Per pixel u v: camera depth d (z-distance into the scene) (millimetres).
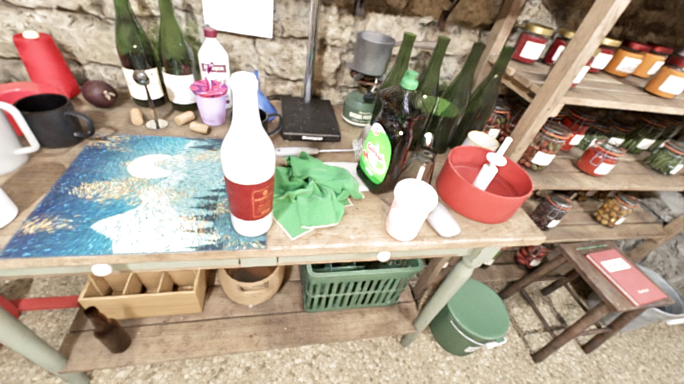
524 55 869
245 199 467
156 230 517
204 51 749
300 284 1166
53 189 546
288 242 546
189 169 644
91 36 764
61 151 624
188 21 787
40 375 970
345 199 656
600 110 1260
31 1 694
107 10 733
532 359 1279
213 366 1068
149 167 629
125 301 902
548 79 717
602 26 608
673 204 1465
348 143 831
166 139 709
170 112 800
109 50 790
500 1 876
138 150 663
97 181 577
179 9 768
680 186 1098
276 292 1125
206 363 1071
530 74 817
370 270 946
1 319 648
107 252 472
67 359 867
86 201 538
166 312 985
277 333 1016
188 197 585
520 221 700
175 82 750
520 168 720
